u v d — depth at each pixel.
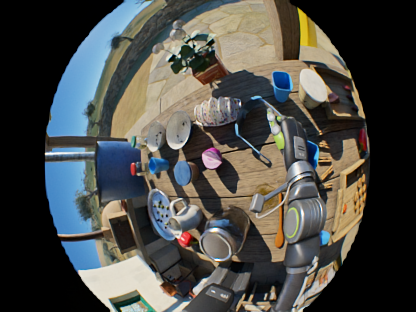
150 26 1.931
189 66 0.426
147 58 2.644
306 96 0.194
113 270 1.025
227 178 0.418
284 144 0.176
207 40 0.297
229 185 0.414
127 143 0.787
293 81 0.259
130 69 3.903
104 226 0.968
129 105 2.995
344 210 0.110
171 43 1.899
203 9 1.355
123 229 1.047
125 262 1.548
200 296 0.248
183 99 0.530
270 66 0.301
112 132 4.674
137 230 1.140
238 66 0.523
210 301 0.219
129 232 1.115
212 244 0.279
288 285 0.057
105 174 0.519
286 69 0.265
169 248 1.652
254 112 0.358
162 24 2.087
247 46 0.998
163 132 0.547
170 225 0.403
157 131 0.629
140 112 2.381
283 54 0.286
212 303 0.208
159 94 1.935
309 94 0.171
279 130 0.190
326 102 0.168
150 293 0.895
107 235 0.886
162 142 0.558
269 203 0.334
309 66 0.192
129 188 0.714
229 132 0.411
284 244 0.284
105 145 0.576
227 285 0.413
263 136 0.346
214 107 0.390
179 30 0.196
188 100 0.512
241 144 0.389
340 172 0.159
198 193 0.488
